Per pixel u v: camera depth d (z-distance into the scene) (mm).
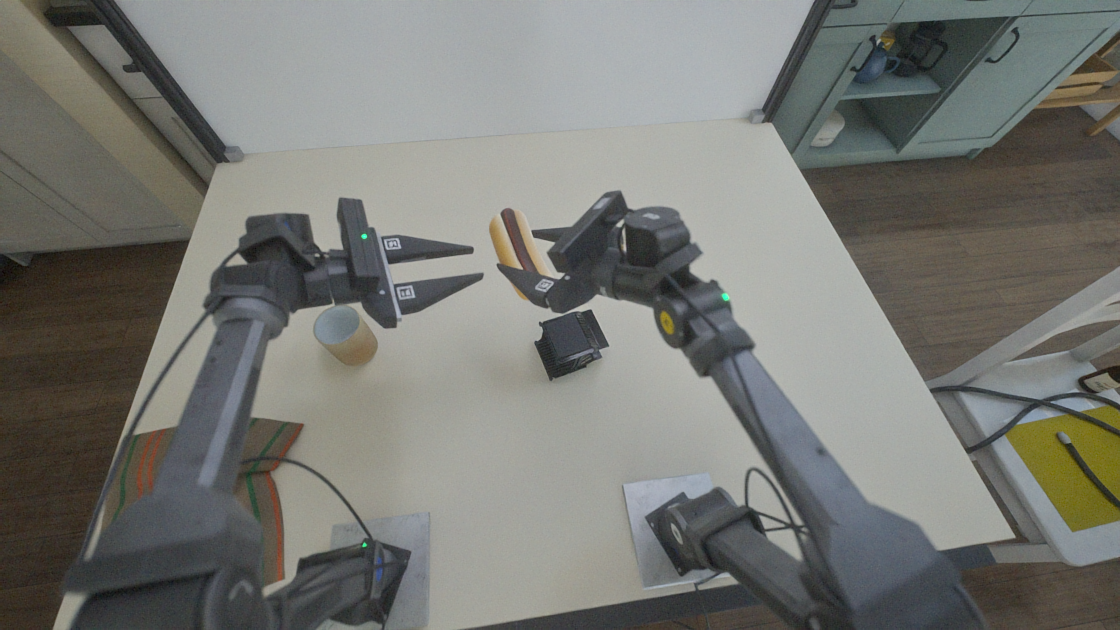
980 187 2103
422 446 751
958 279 1827
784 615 399
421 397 794
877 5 1440
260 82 956
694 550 526
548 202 1040
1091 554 918
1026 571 1298
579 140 1152
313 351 835
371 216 1007
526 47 967
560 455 748
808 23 993
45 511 1326
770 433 348
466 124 1113
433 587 649
